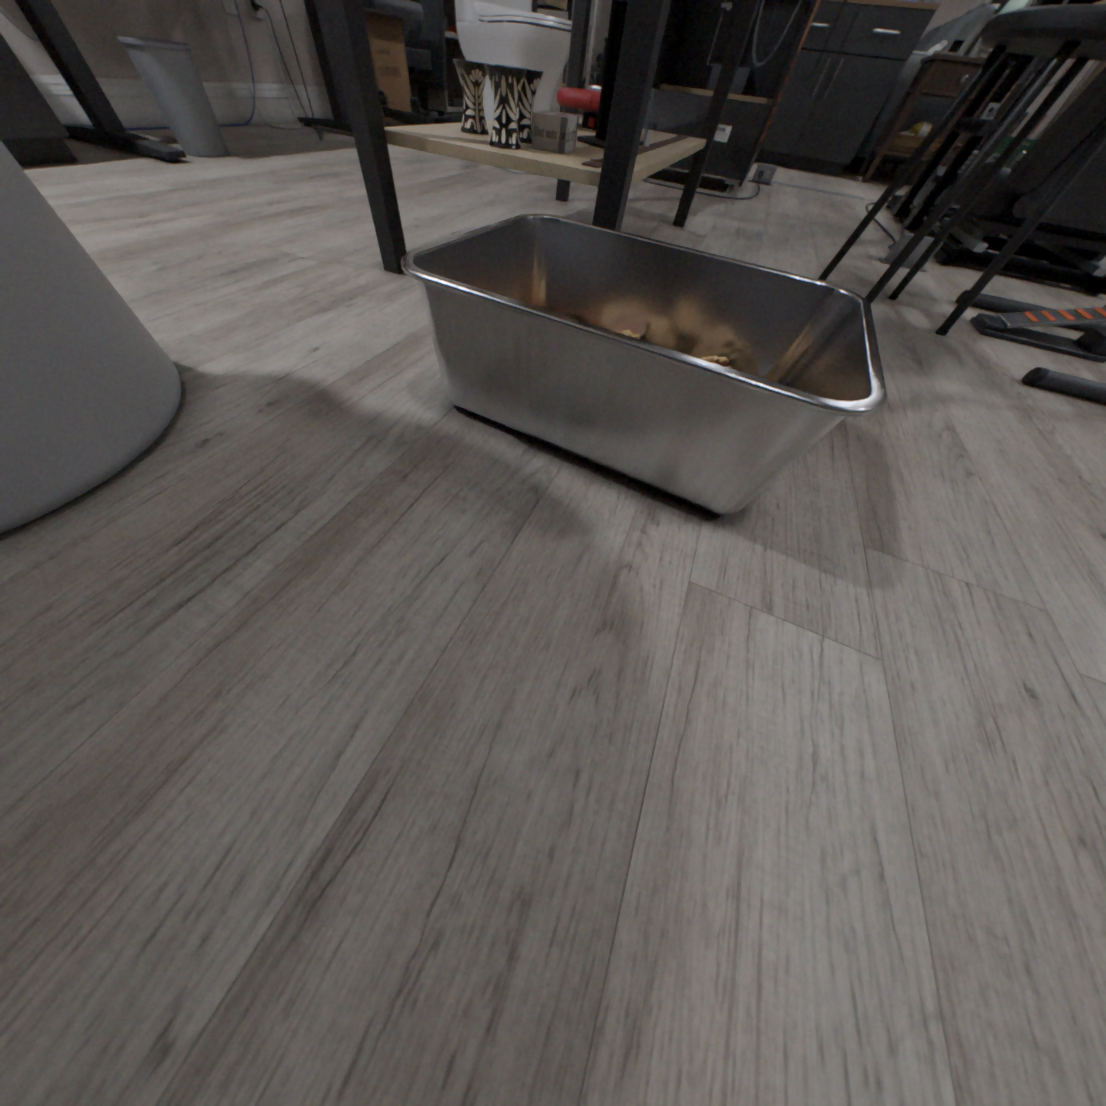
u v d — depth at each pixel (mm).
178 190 1065
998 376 756
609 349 329
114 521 359
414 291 765
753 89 1909
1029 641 366
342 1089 176
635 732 283
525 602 344
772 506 455
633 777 265
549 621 334
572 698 295
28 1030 178
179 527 361
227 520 372
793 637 346
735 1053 192
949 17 4158
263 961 198
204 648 294
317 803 240
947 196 696
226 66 1744
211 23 1649
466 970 202
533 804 250
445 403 529
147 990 189
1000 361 807
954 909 235
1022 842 261
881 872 244
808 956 217
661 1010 199
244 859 221
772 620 355
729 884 233
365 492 411
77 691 268
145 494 383
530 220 535
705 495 405
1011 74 1309
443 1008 193
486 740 271
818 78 2478
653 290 541
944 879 244
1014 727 311
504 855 233
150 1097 170
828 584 388
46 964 191
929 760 289
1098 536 473
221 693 275
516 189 1480
